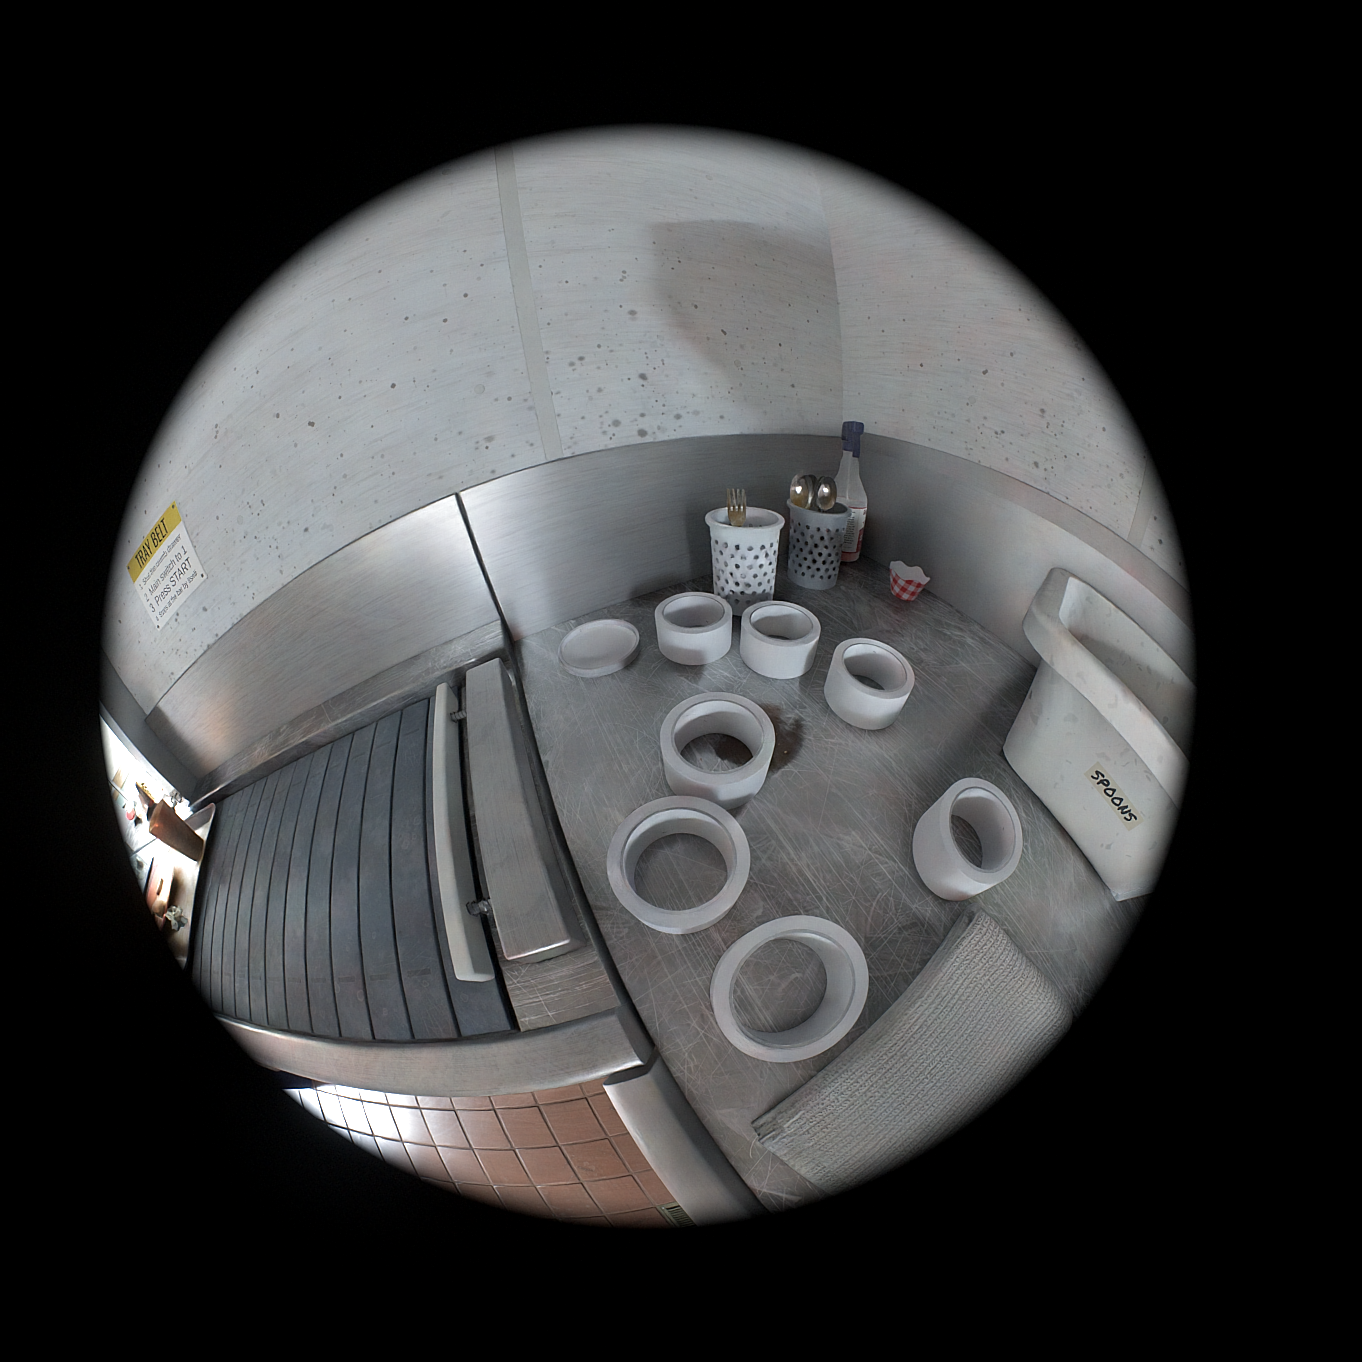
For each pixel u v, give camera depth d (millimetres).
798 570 536
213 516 173
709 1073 124
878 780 276
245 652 288
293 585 299
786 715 354
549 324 278
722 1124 88
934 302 188
